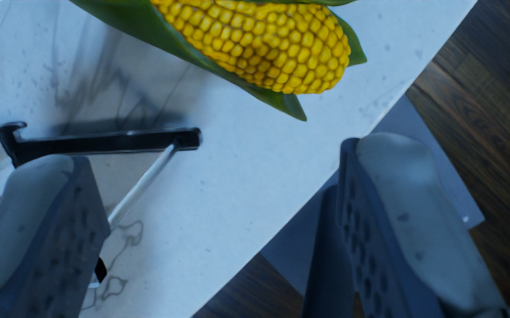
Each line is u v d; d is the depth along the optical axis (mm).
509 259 1164
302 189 226
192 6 142
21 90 251
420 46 178
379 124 1109
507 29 907
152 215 262
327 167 217
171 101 225
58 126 254
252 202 238
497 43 932
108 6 151
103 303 315
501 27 911
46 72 240
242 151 226
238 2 140
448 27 171
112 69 227
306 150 216
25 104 254
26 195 57
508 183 1071
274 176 227
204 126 226
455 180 1106
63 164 63
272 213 237
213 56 154
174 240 265
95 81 233
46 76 241
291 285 1439
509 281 1196
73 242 59
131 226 271
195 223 255
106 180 260
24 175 61
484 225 1147
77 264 60
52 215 55
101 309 320
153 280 287
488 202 1114
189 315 293
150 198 256
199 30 146
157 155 242
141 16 149
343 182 64
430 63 1014
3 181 290
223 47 149
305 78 154
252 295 1507
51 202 57
